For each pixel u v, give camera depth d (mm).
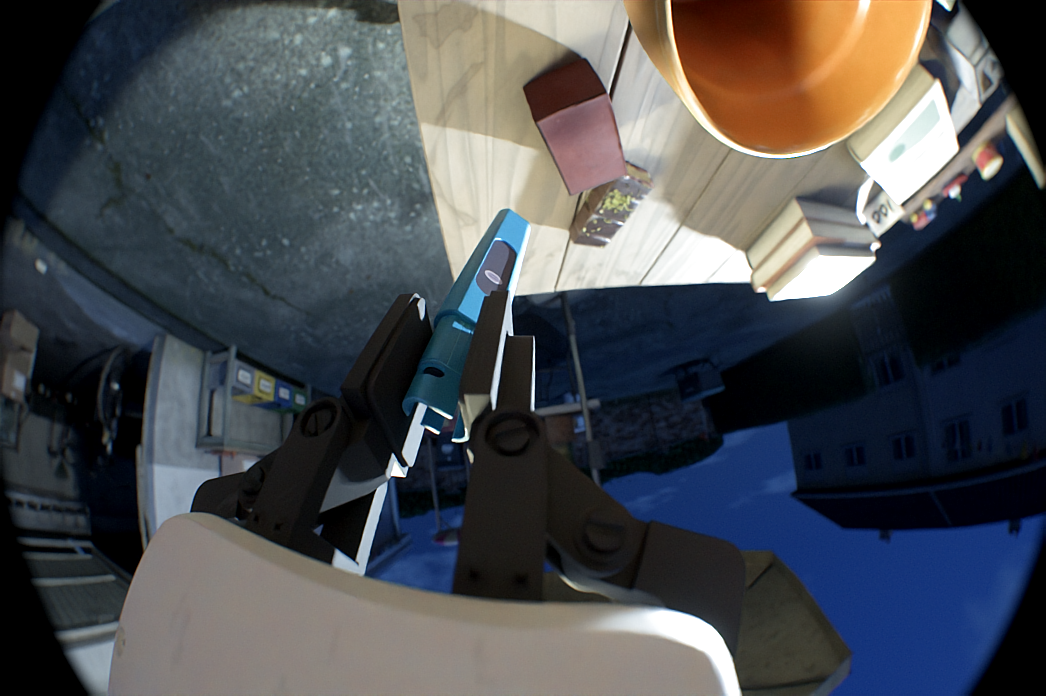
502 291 82
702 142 224
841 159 206
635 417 7879
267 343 1871
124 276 650
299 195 889
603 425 7752
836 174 232
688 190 287
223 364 1722
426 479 6981
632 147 233
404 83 652
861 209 285
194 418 1485
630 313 2593
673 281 491
